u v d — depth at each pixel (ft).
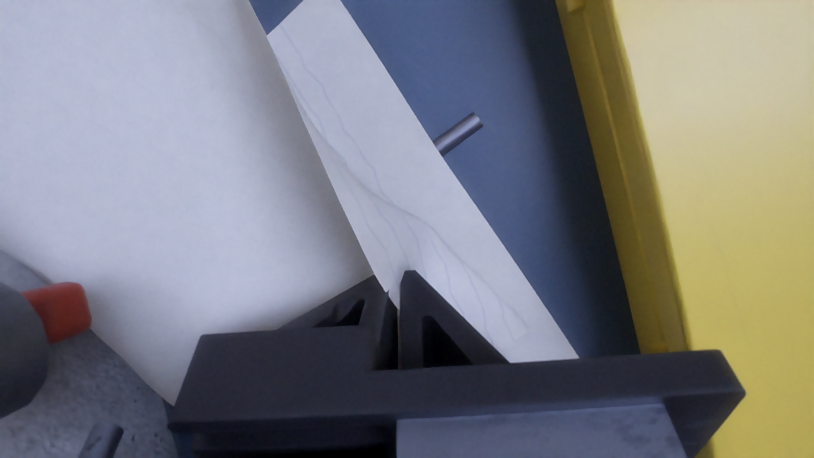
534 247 0.562
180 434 0.646
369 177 0.558
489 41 0.549
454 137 0.539
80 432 0.509
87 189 0.425
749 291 0.382
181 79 0.455
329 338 0.255
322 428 0.250
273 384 0.236
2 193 0.394
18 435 0.442
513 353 0.570
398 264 0.398
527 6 0.540
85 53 0.419
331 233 0.529
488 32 0.548
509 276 0.556
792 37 0.361
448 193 0.542
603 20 0.398
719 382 0.216
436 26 0.555
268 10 0.580
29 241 0.410
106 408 0.551
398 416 0.223
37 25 0.399
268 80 0.432
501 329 0.509
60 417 0.490
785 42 0.362
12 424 0.439
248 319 0.502
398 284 0.391
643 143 0.385
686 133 0.378
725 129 0.374
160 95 0.453
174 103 0.459
